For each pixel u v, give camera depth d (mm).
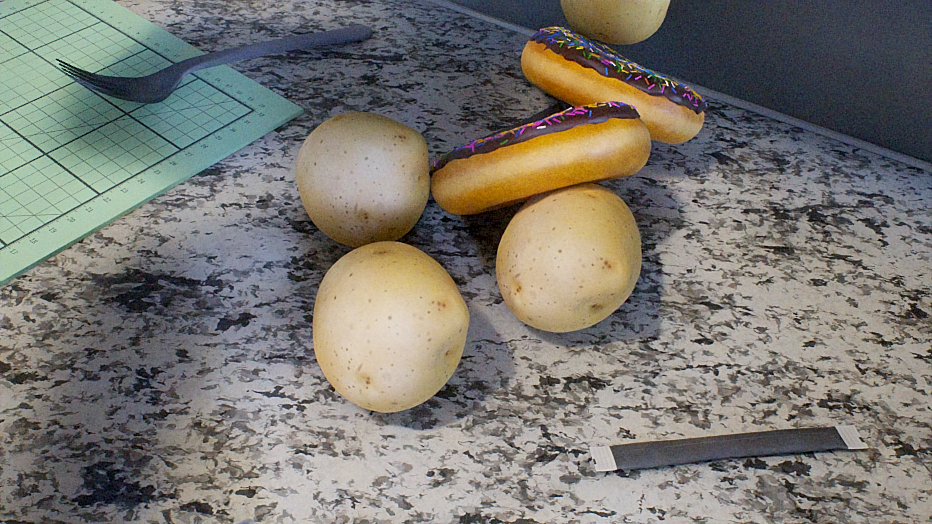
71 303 387
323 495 322
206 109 494
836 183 469
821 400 362
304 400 353
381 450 337
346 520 315
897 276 418
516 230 365
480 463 334
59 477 324
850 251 429
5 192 436
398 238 401
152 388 355
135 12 577
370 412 350
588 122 357
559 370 369
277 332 379
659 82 421
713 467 336
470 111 506
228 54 515
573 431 346
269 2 593
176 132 478
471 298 397
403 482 327
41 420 342
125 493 320
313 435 341
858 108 486
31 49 534
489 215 440
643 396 360
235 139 475
